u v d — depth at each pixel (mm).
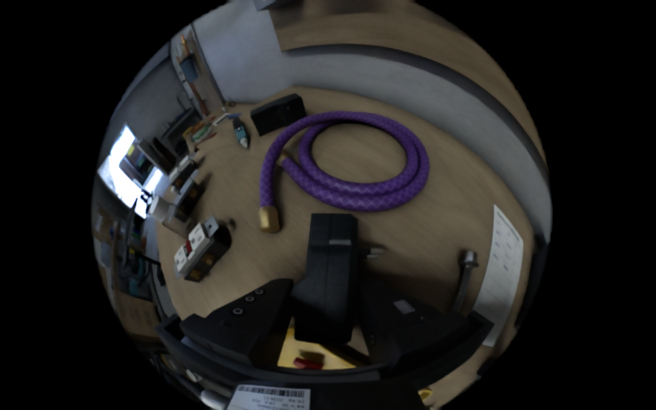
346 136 216
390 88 223
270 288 93
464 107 133
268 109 212
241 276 146
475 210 135
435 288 112
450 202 147
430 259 126
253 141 249
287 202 178
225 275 148
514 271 69
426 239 136
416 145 178
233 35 197
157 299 900
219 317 51
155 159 1682
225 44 254
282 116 230
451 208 144
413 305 62
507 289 65
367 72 220
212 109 1148
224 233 173
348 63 223
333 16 97
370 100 268
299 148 196
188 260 124
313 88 336
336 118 212
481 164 163
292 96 216
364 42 141
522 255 69
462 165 168
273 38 211
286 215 171
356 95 286
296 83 366
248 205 185
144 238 1422
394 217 152
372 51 164
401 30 75
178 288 143
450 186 156
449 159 175
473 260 94
